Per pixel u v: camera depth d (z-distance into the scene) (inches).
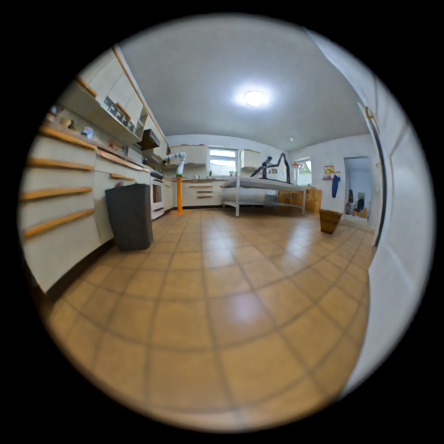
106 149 12.50
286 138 107.97
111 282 10.53
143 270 17.18
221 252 27.75
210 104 57.96
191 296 13.49
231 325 9.09
